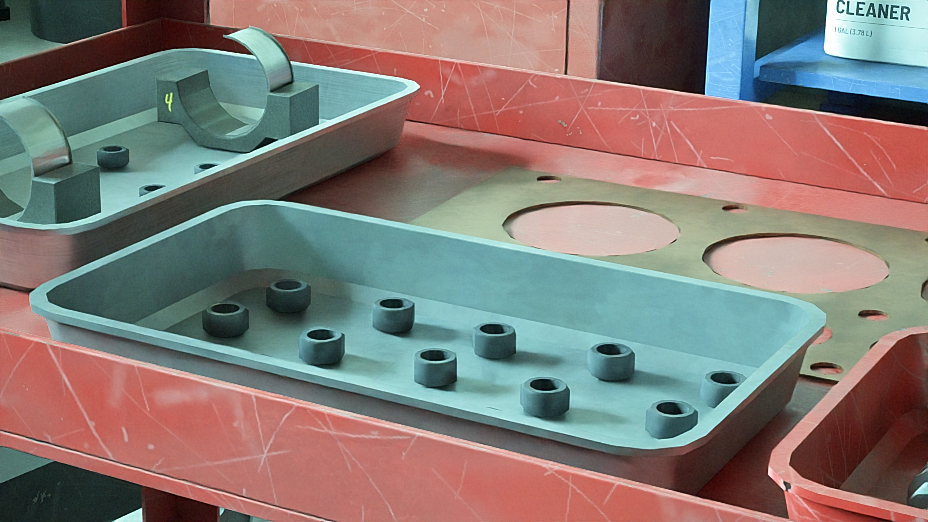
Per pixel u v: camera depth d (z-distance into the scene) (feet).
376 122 3.289
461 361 2.455
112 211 2.675
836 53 8.614
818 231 3.000
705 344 2.438
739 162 3.302
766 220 3.049
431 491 1.969
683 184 3.248
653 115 3.356
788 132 3.243
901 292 2.742
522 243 2.919
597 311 2.504
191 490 2.130
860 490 2.110
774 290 2.741
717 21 8.277
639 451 1.963
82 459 2.198
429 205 3.111
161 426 2.125
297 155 3.087
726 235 2.973
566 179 3.243
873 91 8.233
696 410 2.238
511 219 3.049
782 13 10.222
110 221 2.662
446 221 3.015
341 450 2.011
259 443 2.063
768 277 2.810
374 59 3.602
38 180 2.778
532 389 2.284
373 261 2.656
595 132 3.420
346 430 2.000
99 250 2.686
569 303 2.521
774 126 3.252
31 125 2.815
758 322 2.401
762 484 2.153
